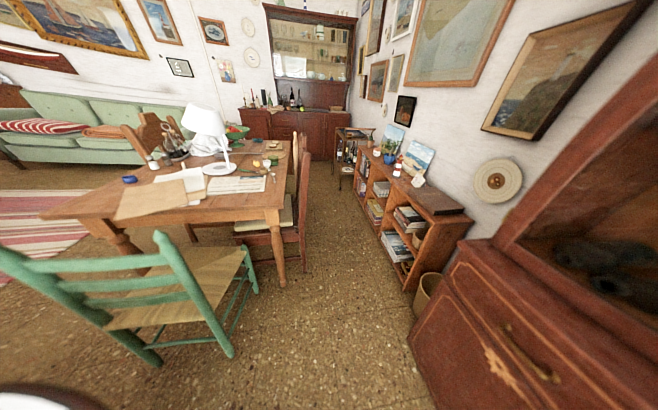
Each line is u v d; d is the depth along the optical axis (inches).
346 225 77.12
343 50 117.12
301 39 106.36
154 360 36.57
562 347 16.79
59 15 98.51
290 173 81.51
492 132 35.26
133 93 114.82
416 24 56.26
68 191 86.78
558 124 28.33
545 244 24.30
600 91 25.34
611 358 15.41
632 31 24.00
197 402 34.47
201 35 105.59
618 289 18.10
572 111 27.19
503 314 20.70
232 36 107.29
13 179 93.05
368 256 63.66
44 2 96.62
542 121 29.09
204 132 38.21
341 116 122.62
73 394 15.32
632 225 22.96
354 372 38.16
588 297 17.35
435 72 50.28
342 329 44.36
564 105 27.51
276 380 36.68
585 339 16.20
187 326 43.68
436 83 49.49
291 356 39.69
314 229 73.87
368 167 80.94
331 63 114.70
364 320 46.30
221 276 35.12
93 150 99.05
